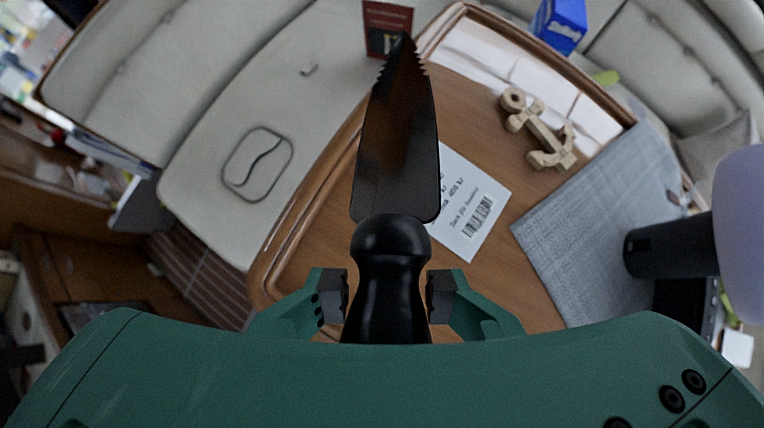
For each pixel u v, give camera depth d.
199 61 0.495
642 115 0.646
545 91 0.331
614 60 0.643
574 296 0.267
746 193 0.091
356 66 0.622
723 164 0.121
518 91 0.310
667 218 0.295
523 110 0.303
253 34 0.601
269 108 0.589
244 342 0.051
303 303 0.079
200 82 0.539
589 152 0.312
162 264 1.131
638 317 0.057
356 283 0.266
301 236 0.269
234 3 0.470
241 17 0.520
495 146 0.305
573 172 0.304
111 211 0.858
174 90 0.474
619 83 0.683
